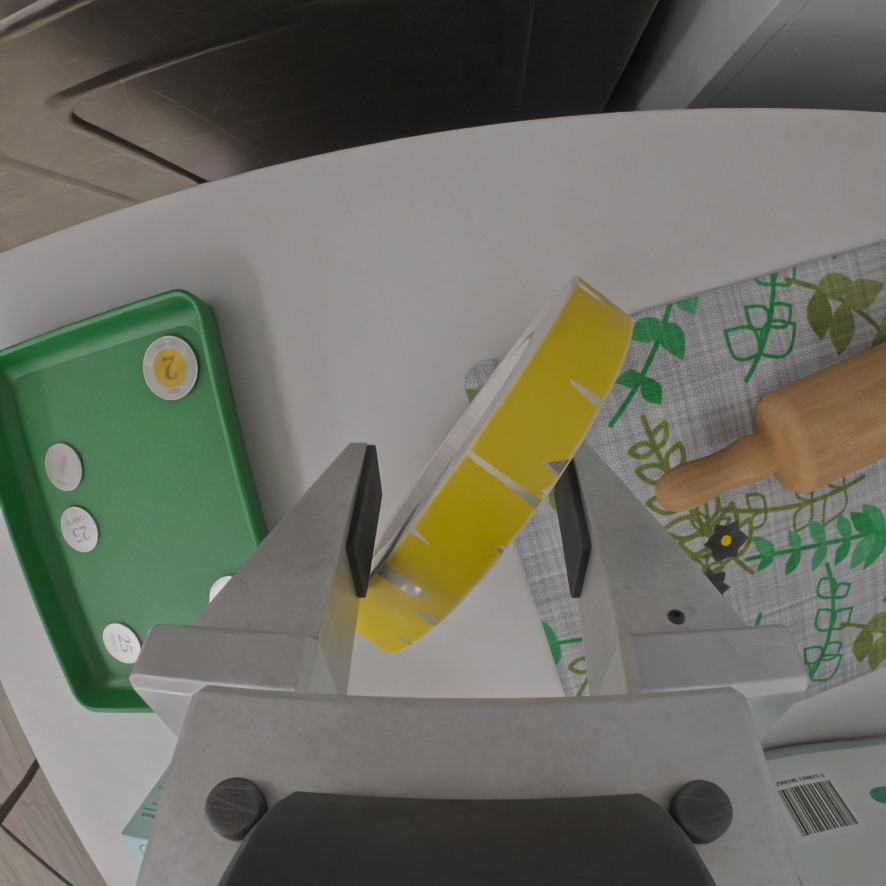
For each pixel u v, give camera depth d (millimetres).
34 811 1726
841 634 234
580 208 204
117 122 315
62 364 229
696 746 51
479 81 362
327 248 214
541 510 230
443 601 114
